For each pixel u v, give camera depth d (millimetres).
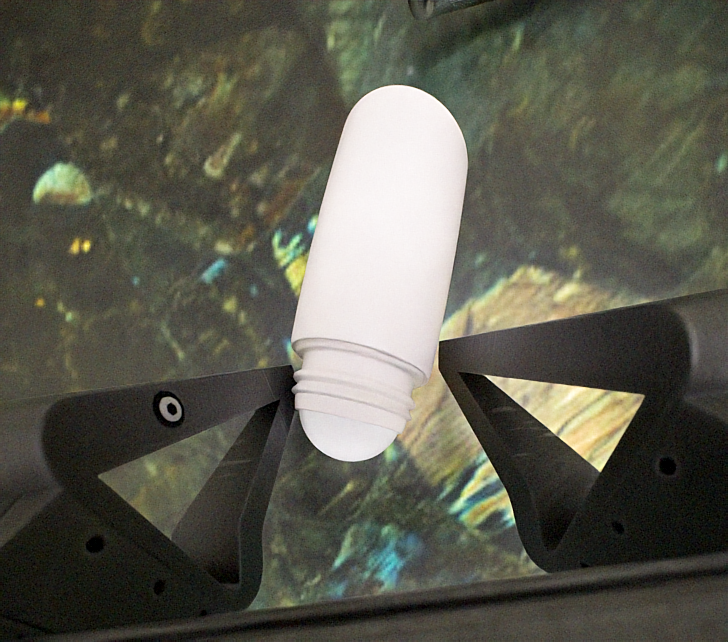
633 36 100
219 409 58
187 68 109
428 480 120
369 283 70
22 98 114
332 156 110
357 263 70
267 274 116
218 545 63
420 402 117
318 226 78
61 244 119
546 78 103
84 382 125
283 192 112
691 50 100
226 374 61
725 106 101
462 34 103
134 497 129
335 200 74
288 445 122
